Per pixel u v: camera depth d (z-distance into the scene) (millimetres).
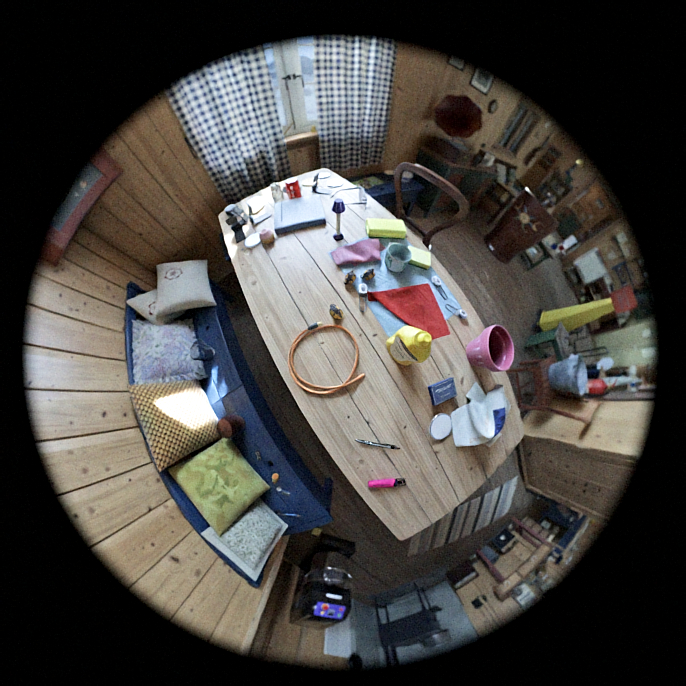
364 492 417
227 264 1273
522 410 1138
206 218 762
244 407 747
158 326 589
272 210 585
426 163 906
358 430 450
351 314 507
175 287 633
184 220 653
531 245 942
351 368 476
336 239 542
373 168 1001
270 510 646
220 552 296
